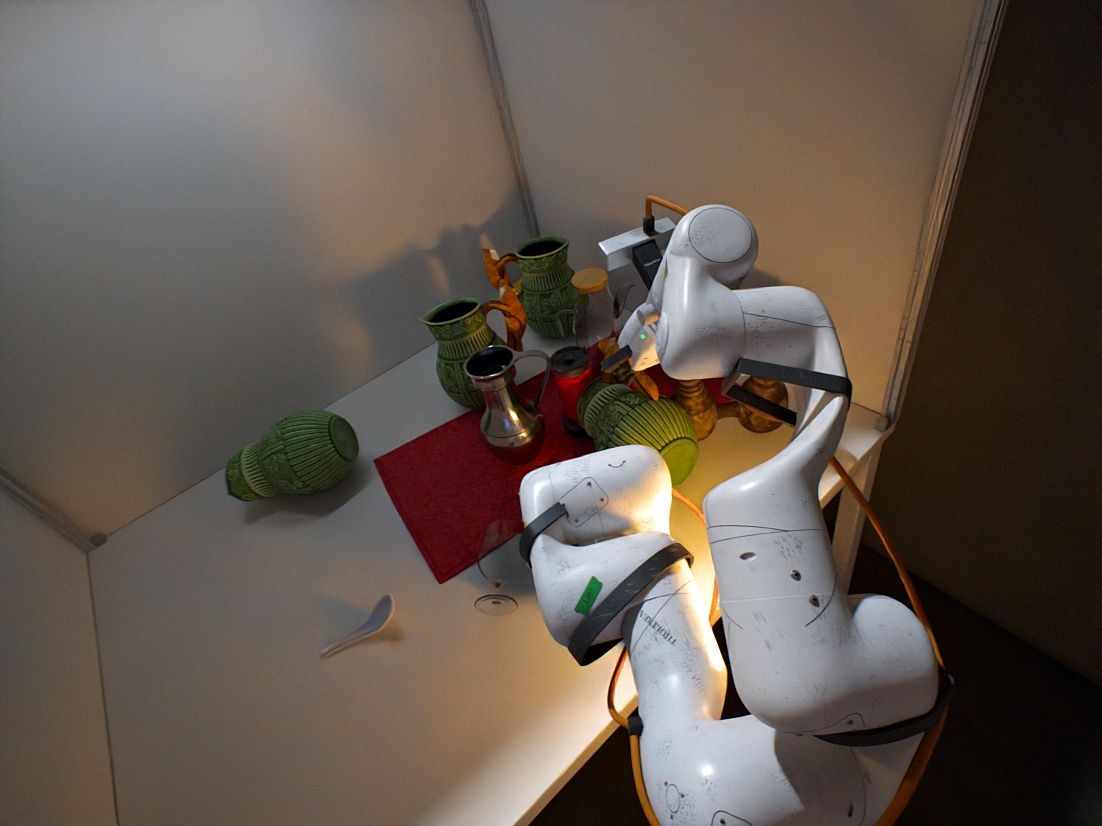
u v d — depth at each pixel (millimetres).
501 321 1506
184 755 805
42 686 794
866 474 1041
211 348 1166
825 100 785
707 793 394
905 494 1451
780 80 817
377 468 1164
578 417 1052
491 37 1249
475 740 737
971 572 1421
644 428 879
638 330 619
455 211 1384
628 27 966
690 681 483
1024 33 821
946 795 1224
